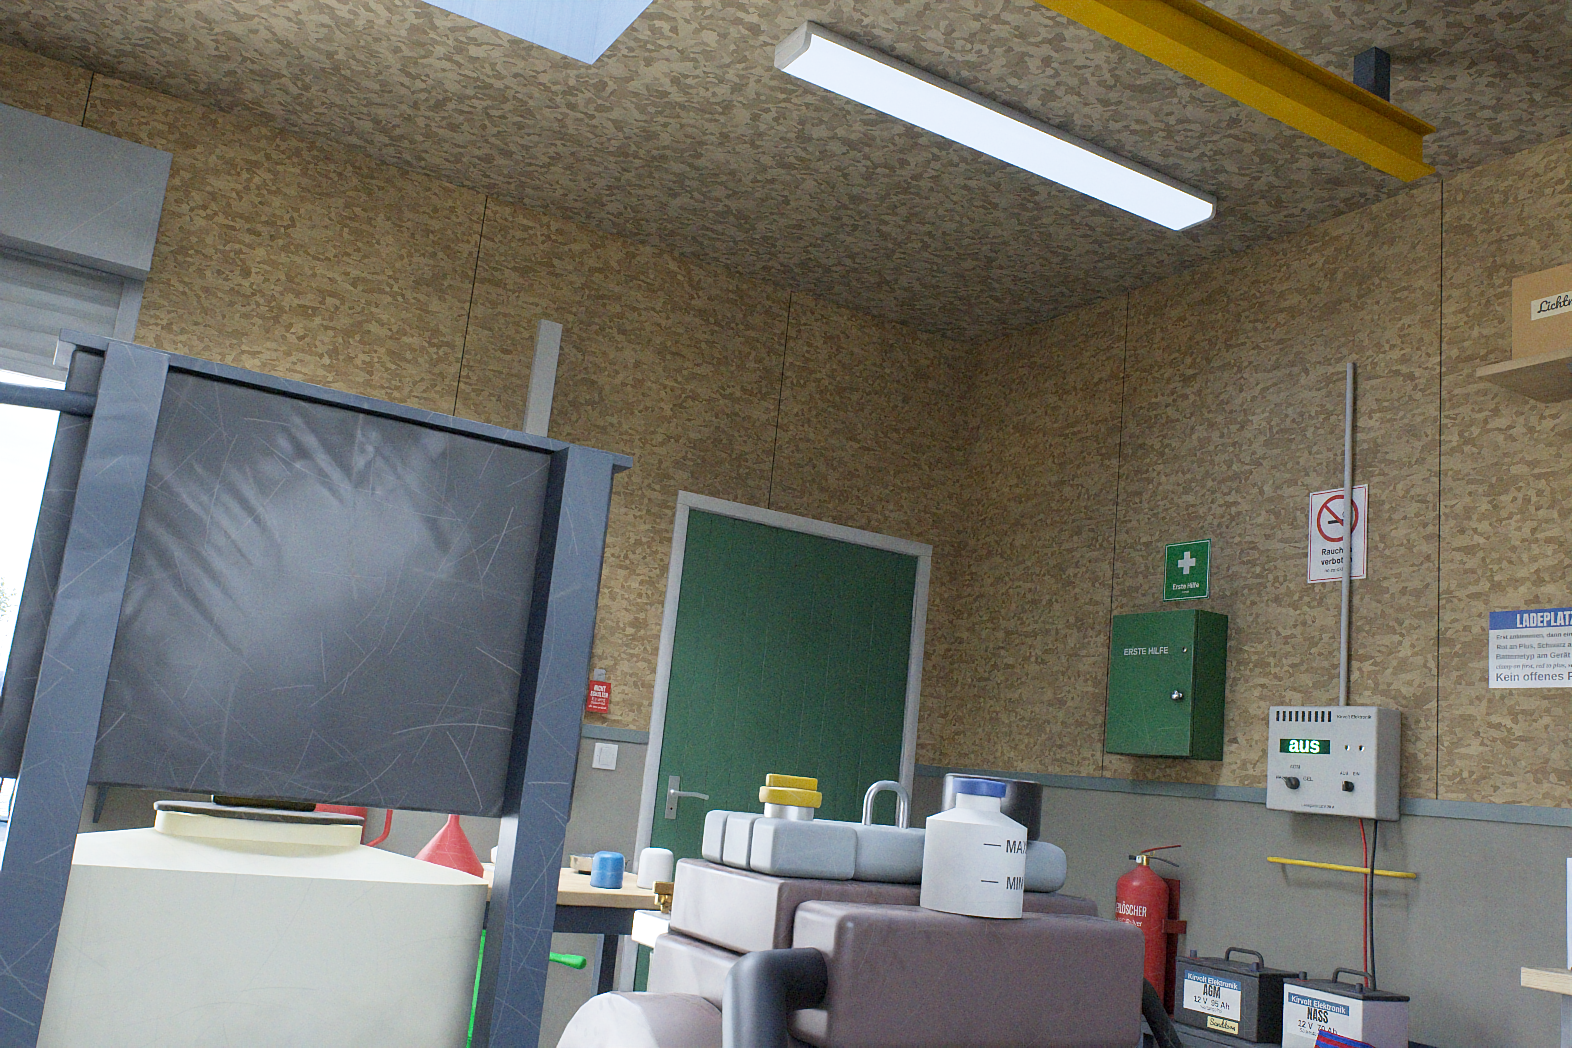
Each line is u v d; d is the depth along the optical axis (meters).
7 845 0.857
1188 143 3.835
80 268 3.943
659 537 4.880
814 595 5.193
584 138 4.188
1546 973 2.651
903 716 5.342
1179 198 4.054
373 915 1.020
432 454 1.068
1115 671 4.448
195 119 4.219
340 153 4.441
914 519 5.476
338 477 1.028
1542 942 3.254
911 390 5.543
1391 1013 3.324
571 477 1.083
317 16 3.637
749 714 4.989
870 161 4.144
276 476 1.005
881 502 5.402
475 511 1.080
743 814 1.388
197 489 0.976
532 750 1.041
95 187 3.863
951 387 5.653
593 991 3.309
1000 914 1.275
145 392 0.929
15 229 3.746
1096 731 4.686
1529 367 3.246
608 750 4.667
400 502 1.050
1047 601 5.030
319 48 3.805
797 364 5.270
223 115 4.264
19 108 3.786
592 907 2.838
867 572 5.331
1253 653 4.162
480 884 1.083
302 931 0.993
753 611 5.047
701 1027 1.257
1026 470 5.277
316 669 1.004
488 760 1.063
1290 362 4.246
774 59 3.617
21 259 3.861
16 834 0.860
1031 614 5.095
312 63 3.894
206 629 0.969
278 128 4.337
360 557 1.030
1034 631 5.062
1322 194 4.055
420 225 4.553
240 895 0.974
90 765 0.886
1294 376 4.222
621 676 4.743
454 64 3.817
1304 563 4.059
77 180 3.841
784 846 1.315
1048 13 3.280
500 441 1.096
